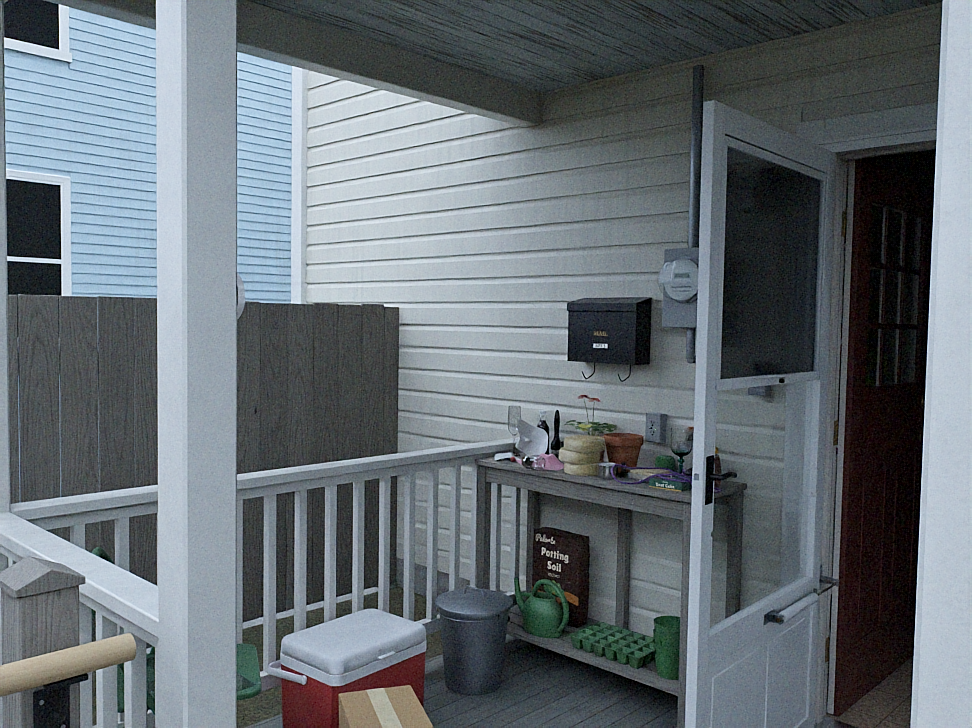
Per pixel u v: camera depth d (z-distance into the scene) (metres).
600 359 3.478
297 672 2.803
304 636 2.880
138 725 1.664
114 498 2.513
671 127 3.350
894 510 3.456
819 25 2.883
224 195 1.430
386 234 4.558
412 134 4.393
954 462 0.602
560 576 3.597
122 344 3.456
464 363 4.174
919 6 2.697
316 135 4.974
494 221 4.009
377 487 4.453
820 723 3.074
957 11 0.593
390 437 4.500
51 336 3.259
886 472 3.350
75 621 1.372
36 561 1.377
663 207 3.374
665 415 3.381
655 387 3.433
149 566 3.584
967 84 0.590
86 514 2.481
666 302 3.269
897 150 2.832
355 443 4.335
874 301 4.536
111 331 3.422
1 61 2.236
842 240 3.046
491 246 4.027
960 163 0.594
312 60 2.929
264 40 2.793
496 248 4.005
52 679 1.273
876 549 3.318
